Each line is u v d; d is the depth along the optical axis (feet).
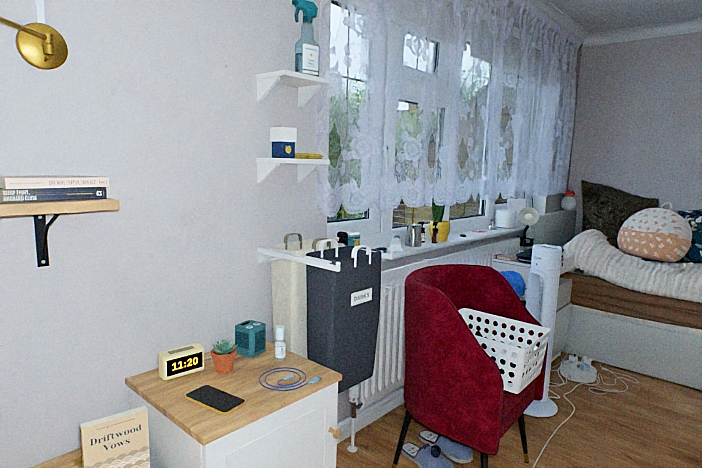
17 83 3.406
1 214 2.923
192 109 4.442
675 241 9.513
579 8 10.197
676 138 11.269
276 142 4.894
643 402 8.149
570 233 12.588
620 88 11.954
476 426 5.061
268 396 3.959
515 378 5.199
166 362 4.159
